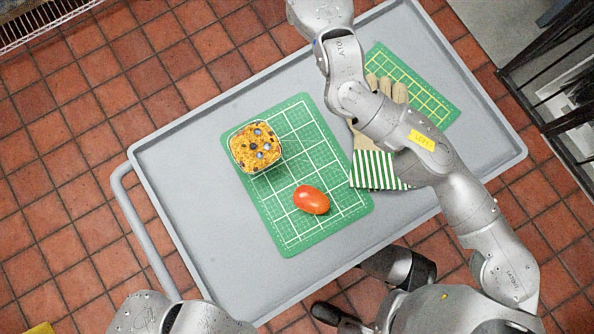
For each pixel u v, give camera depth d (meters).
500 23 1.819
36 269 1.631
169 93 1.772
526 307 0.521
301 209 0.817
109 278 1.621
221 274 0.822
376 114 0.516
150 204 1.677
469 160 0.862
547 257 1.617
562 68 1.773
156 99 1.767
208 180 0.860
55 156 1.722
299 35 1.819
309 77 0.903
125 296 1.606
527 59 1.740
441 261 1.619
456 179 0.539
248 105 0.892
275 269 0.823
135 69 1.796
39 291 1.614
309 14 0.546
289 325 1.580
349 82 0.509
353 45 0.501
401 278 0.930
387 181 0.826
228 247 0.832
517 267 0.512
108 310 1.597
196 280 0.799
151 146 0.876
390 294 0.892
